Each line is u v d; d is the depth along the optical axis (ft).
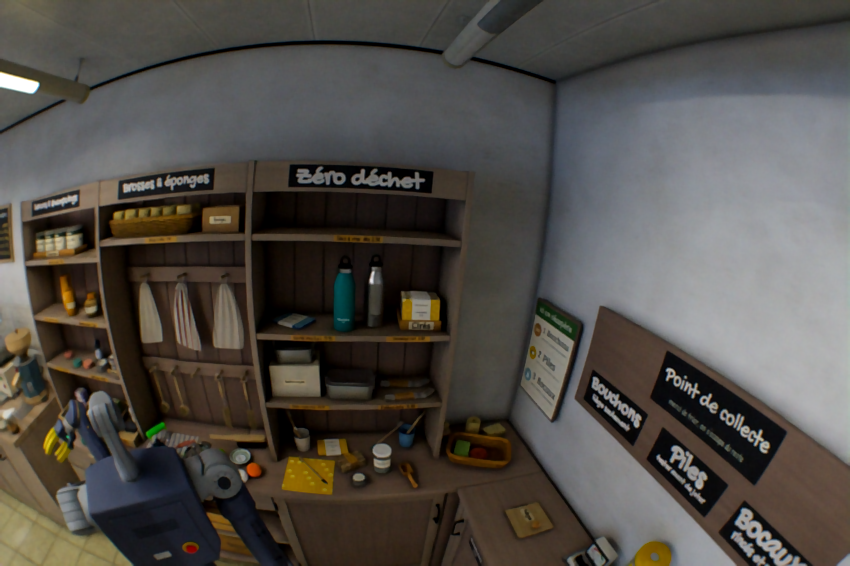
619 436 2.890
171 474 1.655
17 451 1.684
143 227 2.852
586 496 3.352
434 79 3.796
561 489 3.884
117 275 3.117
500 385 5.386
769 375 1.385
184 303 3.598
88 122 2.549
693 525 1.697
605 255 3.499
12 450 1.634
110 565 2.388
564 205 4.256
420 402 4.185
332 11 2.478
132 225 2.789
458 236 3.766
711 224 2.028
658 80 2.268
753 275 1.613
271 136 3.587
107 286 2.871
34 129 2.002
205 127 3.302
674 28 1.570
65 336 3.242
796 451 0.899
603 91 3.154
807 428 0.907
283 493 3.463
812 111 0.727
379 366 4.684
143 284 3.366
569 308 4.184
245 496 2.188
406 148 4.017
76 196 2.305
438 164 4.163
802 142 0.916
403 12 2.574
